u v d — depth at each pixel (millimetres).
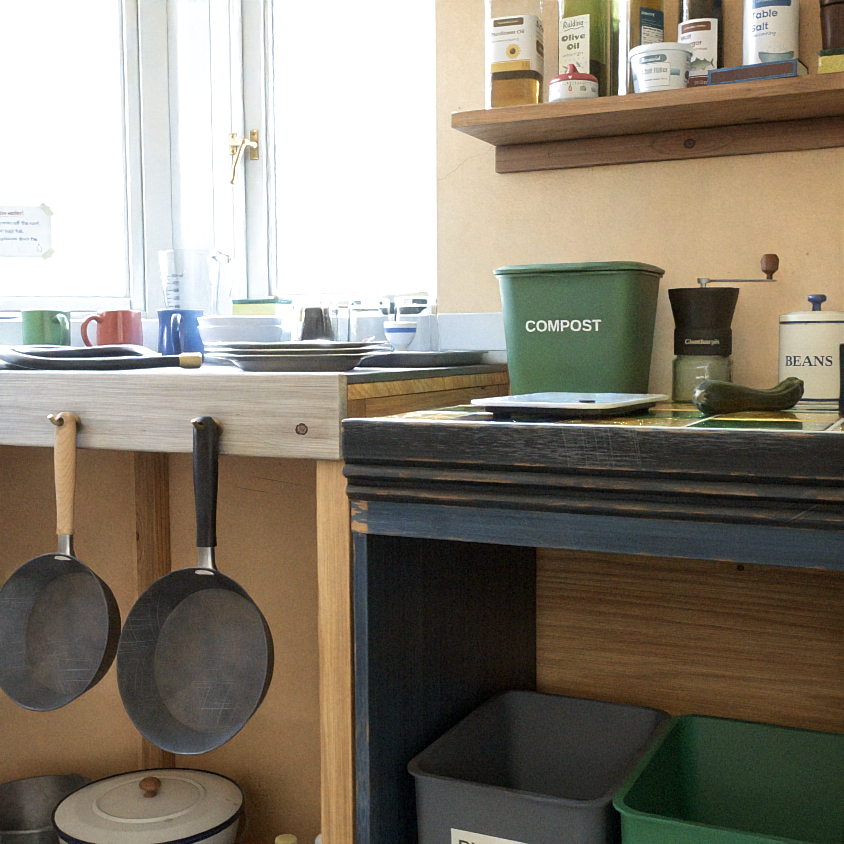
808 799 1412
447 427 1158
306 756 1985
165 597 1375
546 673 1751
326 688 1331
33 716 2088
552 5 1690
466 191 1773
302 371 1395
